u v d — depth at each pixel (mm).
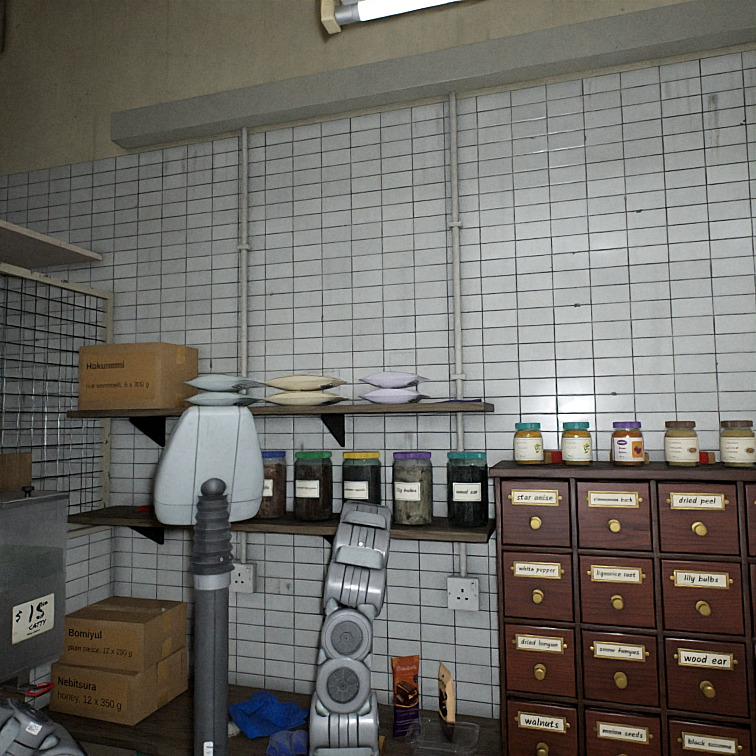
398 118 1881
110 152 2201
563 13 1753
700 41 1594
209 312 2034
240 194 2029
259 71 2040
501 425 1726
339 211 1919
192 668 1962
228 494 982
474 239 1785
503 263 1755
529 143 1756
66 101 2278
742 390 1553
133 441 2088
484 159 1792
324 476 1703
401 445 1808
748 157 1586
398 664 1586
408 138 1867
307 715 1680
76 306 2199
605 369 1654
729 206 1591
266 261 1983
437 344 1796
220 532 948
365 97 1850
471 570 1723
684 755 1284
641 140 1666
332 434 1767
